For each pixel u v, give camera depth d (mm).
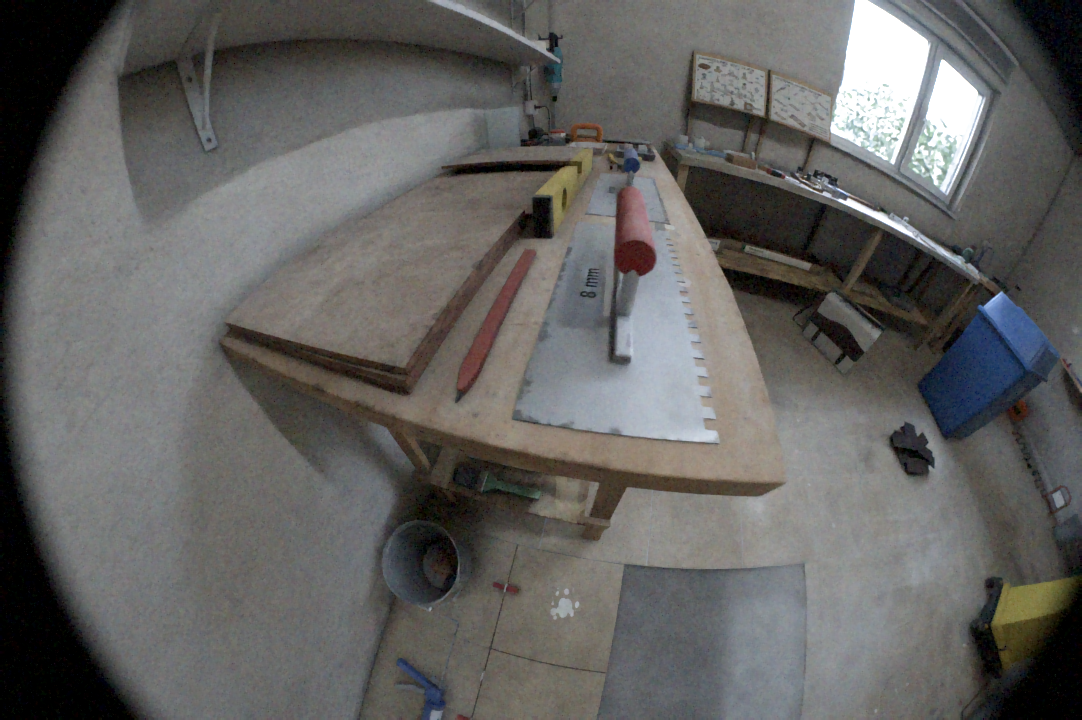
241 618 150
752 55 868
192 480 151
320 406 396
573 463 136
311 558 332
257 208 224
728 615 540
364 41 258
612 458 137
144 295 97
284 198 261
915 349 1246
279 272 252
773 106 980
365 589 462
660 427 147
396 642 474
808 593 518
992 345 468
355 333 167
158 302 115
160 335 122
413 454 589
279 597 236
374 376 159
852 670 275
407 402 158
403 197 457
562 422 150
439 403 158
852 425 919
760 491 132
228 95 115
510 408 157
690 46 942
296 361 179
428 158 564
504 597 612
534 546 722
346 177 362
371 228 309
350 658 342
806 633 429
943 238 988
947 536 420
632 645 517
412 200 432
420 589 544
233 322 185
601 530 655
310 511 353
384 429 583
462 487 607
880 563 494
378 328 170
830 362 1192
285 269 255
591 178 507
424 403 158
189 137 95
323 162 306
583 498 596
